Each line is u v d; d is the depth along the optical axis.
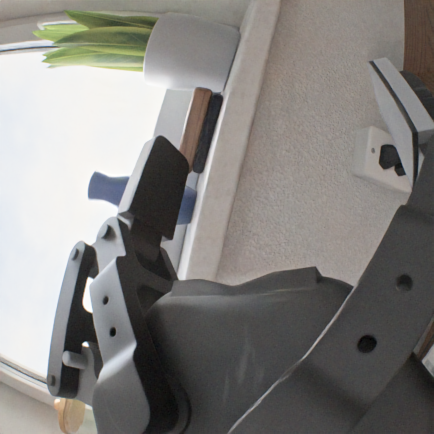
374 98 0.314
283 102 0.299
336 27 0.293
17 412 0.416
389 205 0.337
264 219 0.314
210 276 0.251
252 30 0.225
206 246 0.247
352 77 0.306
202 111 0.294
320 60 0.297
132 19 0.309
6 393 0.457
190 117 0.297
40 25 0.343
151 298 0.070
